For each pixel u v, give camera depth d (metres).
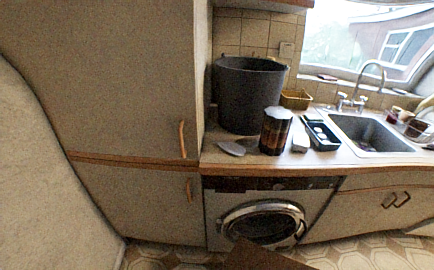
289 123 0.562
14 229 0.425
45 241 0.496
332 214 0.813
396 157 0.608
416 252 1.023
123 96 0.471
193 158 0.595
